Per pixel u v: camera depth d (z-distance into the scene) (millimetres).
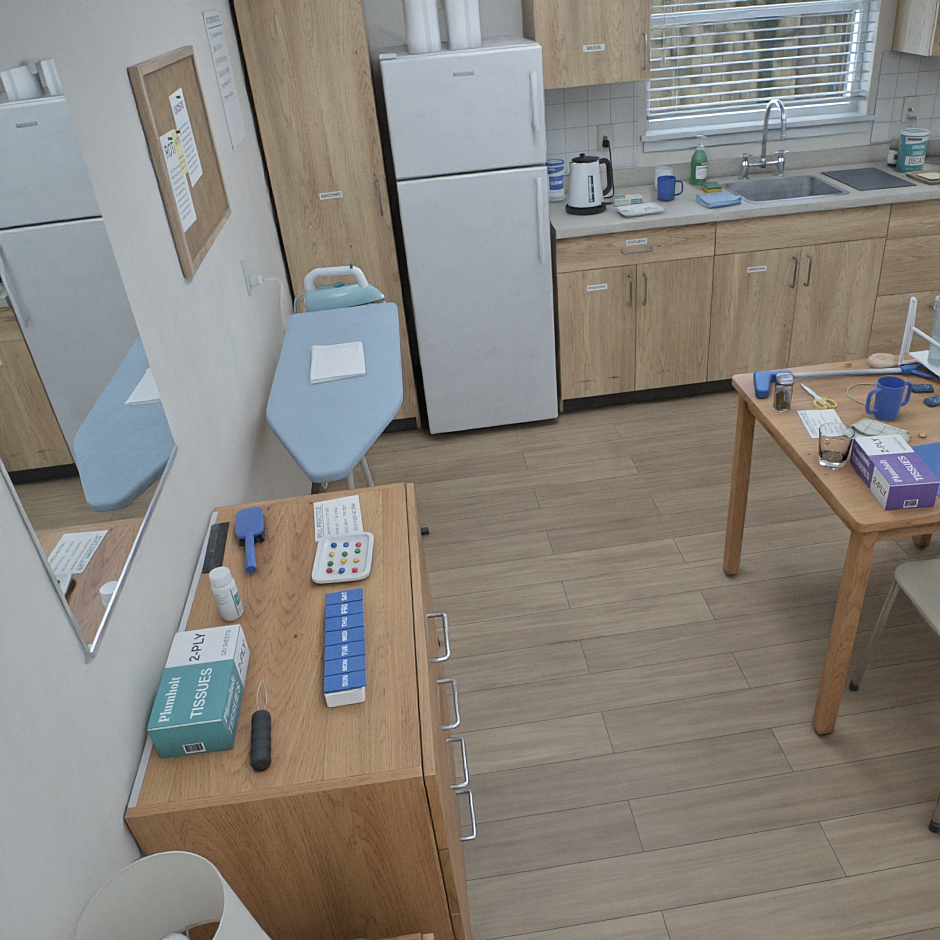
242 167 2759
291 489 2907
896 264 3652
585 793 2144
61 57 1325
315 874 1299
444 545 3114
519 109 3073
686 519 3125
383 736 1269
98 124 1460
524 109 3075
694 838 2006
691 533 3049
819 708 2195
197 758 1261
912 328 2367
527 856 2005
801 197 3505
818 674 2417
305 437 2073
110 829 1149
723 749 2223
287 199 3222
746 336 3757
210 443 1941
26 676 984
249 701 1354
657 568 2895
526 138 3132
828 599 2685
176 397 1725
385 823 1250
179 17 2141
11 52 1146
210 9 2546
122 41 1648
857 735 2220
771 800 2076
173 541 1588
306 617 1521
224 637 1387
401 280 3801
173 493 1626
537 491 3373
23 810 935
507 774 2215
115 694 1231
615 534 3083
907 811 2012
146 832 1199
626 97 3701
